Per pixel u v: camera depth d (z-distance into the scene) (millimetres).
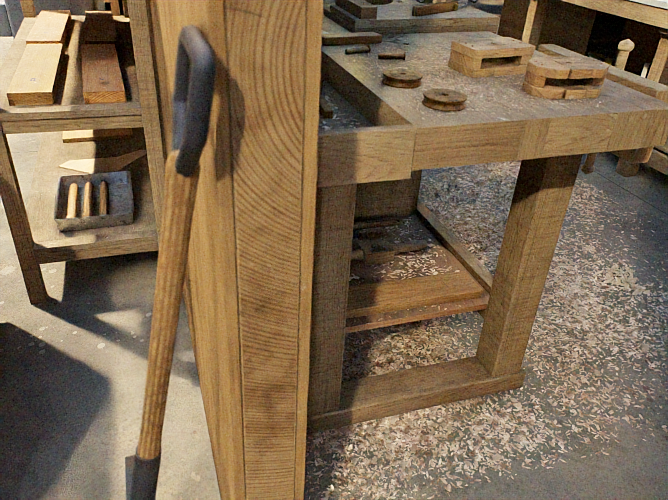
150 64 1633
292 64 634
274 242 743
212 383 1151
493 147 1022
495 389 1644
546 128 1037
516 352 1596
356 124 1124
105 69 1864
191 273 1359
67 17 2464
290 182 707
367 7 1496
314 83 654
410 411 1578
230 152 666
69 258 1861
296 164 697
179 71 647
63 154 2408
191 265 1322
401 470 1422
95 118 1669
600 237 2446
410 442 1494
